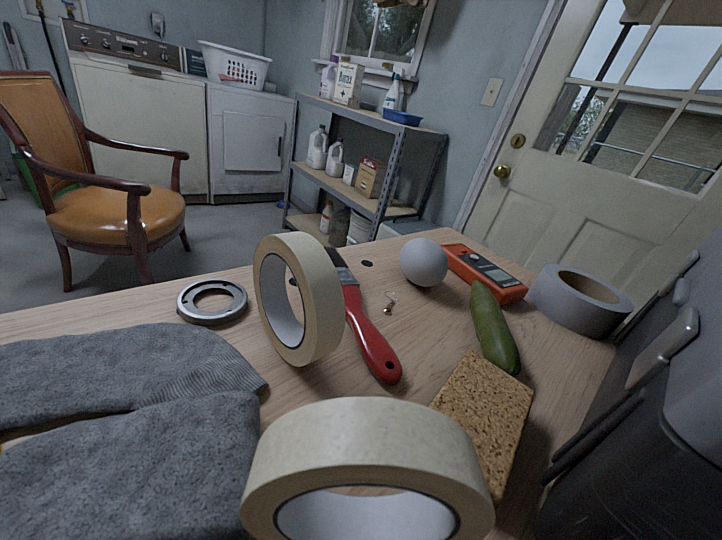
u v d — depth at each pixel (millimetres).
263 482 108
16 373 189
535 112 1247
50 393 185
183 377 212
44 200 1160
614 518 139
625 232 1103
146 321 259
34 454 156
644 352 194
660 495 123
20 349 204
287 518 137
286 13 2443
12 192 1983
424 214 1772
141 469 156
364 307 342
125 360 216
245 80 2262
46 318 240
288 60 2546
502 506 194
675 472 117
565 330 394
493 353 284
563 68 1150
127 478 153
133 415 179
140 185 1089
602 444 169
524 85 1253
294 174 2819
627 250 1109
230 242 2043
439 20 1485
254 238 2161
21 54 1920
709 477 110
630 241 1102
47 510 138
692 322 158
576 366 334
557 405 279
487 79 1366
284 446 113
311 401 228
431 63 1560
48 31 1976
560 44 1143
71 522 134
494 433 207
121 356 218
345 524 155
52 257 1539
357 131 2071
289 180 2228
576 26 1098
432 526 141
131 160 1969
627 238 1107
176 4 2292
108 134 1829
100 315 254
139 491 148
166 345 234
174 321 265
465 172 1530
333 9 2040
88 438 169
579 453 183
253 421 183
